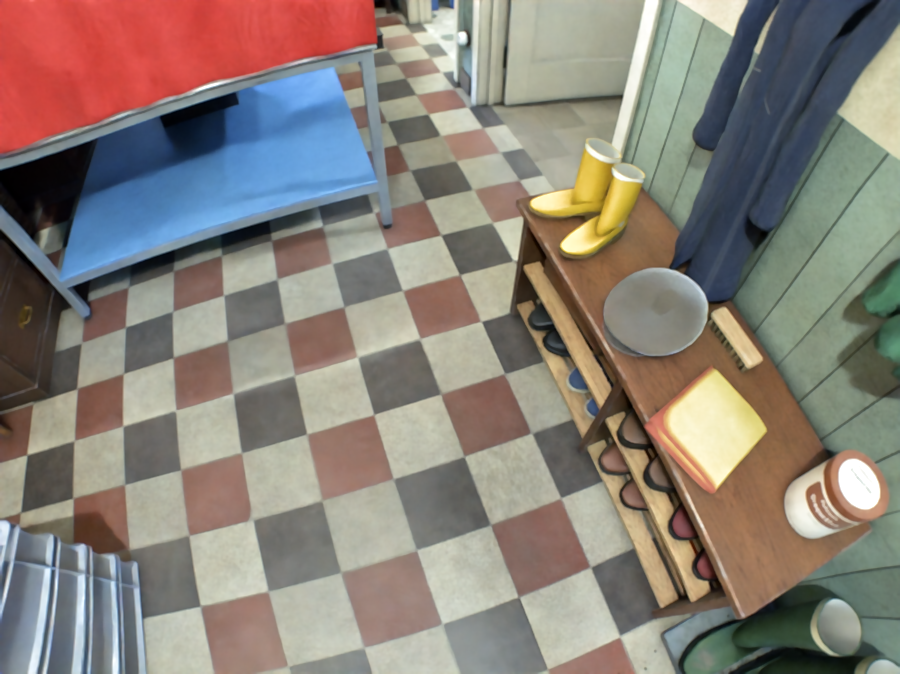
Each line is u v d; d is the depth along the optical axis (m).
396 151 2.059
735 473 0.830
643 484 1.046
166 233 1.493
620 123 1.242
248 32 1.024
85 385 1.437
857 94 0.600
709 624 1.063
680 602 0.991
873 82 0.574
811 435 0.864
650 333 0.956
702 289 1.006
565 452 1.341
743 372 0.944
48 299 1.542
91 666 0.837
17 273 1.376
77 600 0.867
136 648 1.005
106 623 0.927
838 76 0.526
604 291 1.058
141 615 1.057
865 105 0.594
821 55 0.529
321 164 1.658
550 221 1.174
